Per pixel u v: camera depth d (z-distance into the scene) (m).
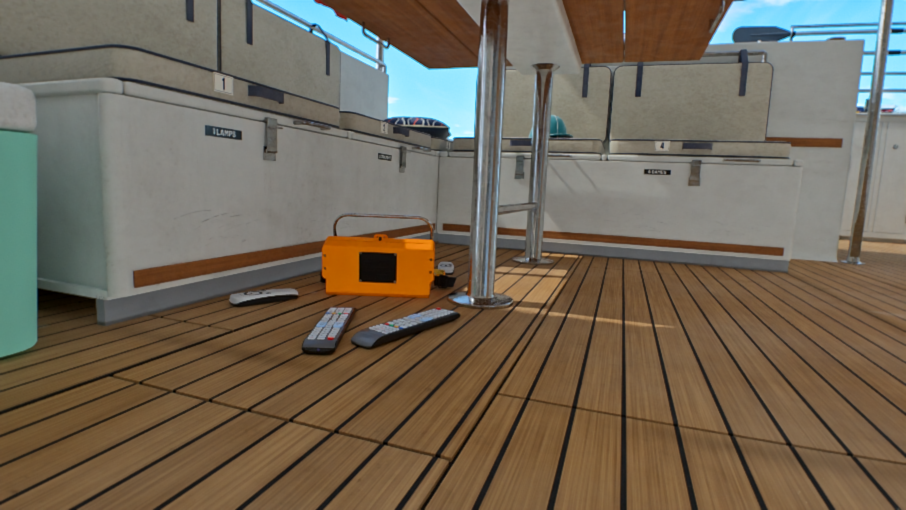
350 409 0.537
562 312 1.010
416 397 0.575
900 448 0.492
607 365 0.709
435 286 1.183
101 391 0.548
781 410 0.576
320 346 0.698
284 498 0.380
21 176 0.604
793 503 0.397
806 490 0.415
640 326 0.926
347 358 0.693
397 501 0.383
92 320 0.810
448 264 1.445
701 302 1.160
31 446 0.429
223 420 0.498
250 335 0.774
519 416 0.538
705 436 0.507
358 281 1.076
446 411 0.543
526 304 1.067
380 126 1.573
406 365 0.676
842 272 1.769
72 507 0.354
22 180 0.606
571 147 1.884
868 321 1.035
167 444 0.447
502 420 0.527
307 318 0.884
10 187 0.594
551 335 0.846
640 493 0.406
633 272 1.566
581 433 0.505
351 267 1.069
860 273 1.763
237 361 0.661
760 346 0.828
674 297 1.205
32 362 0.619
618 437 0.499
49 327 0.762
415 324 0.812
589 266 1.653
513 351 0.754
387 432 0.491
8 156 0.587
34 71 0.828
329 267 1.068
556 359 0.726
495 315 0.963
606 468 0.442
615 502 0.393
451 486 0.406
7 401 0.510
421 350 0.740
